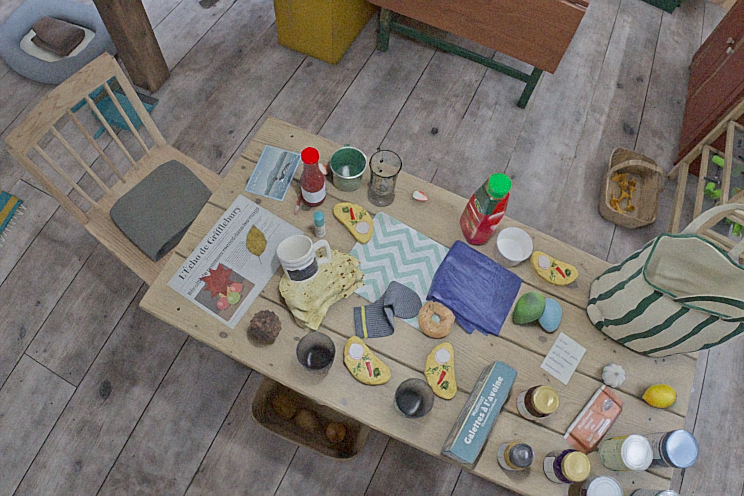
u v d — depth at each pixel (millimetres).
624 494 1030
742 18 2120
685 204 2317
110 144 2171
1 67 2313
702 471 1795
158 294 1127
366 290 1176
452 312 1142
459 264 1213
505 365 1024
